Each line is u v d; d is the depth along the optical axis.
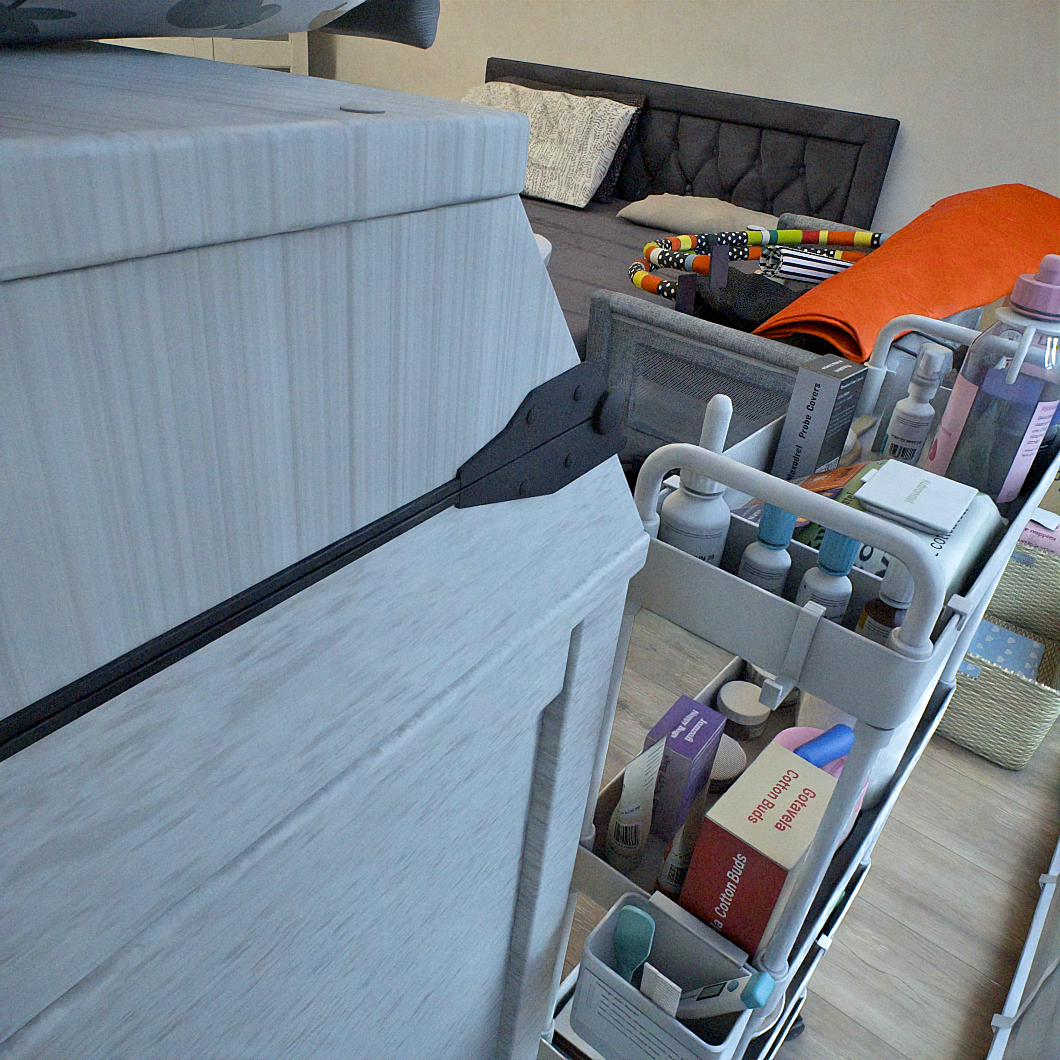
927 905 1.276
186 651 0.185
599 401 0.306
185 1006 0.245
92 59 0.236
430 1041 0.465
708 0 2.692
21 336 0.133
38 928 0.181
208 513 0.179
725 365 1.517
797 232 2.032
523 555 0.308
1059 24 2.155
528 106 2.861
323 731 0.244
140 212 0.138
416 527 0.245
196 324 0.159
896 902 1.276
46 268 0.129
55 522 0.150
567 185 2.772
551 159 2.789
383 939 0.363
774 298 1.652
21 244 0.124
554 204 2.832
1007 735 1.510
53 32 0.234
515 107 2.891
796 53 2.584
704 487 0.448
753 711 0.732
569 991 0.783
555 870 0.493
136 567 0.168
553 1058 0.713
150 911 0.210
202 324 0.160
